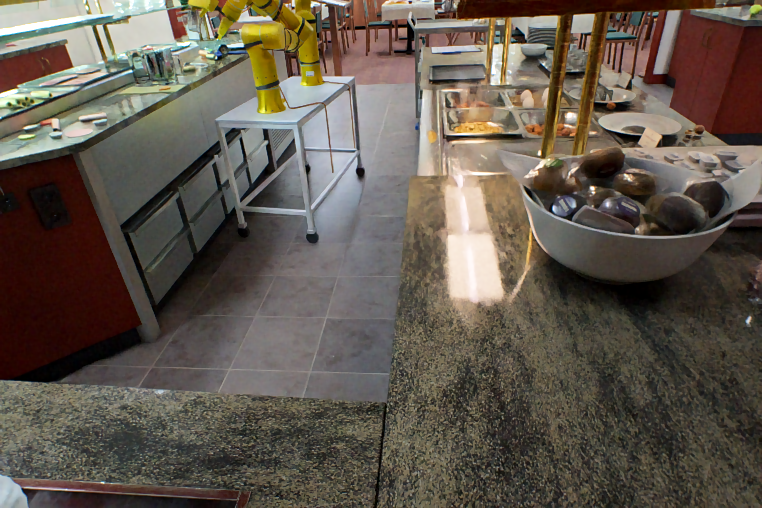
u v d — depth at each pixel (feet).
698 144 4.387
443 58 9.346
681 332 2.263
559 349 2.208
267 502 1.649
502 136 5.153
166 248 7.212
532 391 2.006
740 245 2.876
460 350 2.234
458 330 2.353
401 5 24.072
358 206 10.263
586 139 3.464
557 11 3.036
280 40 7.688
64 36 17.590
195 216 8.093
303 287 7.808
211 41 12.073
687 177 2.732
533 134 5.164
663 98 16.162
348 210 10.123
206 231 8.523
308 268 8.284
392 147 13.336
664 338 2.235
